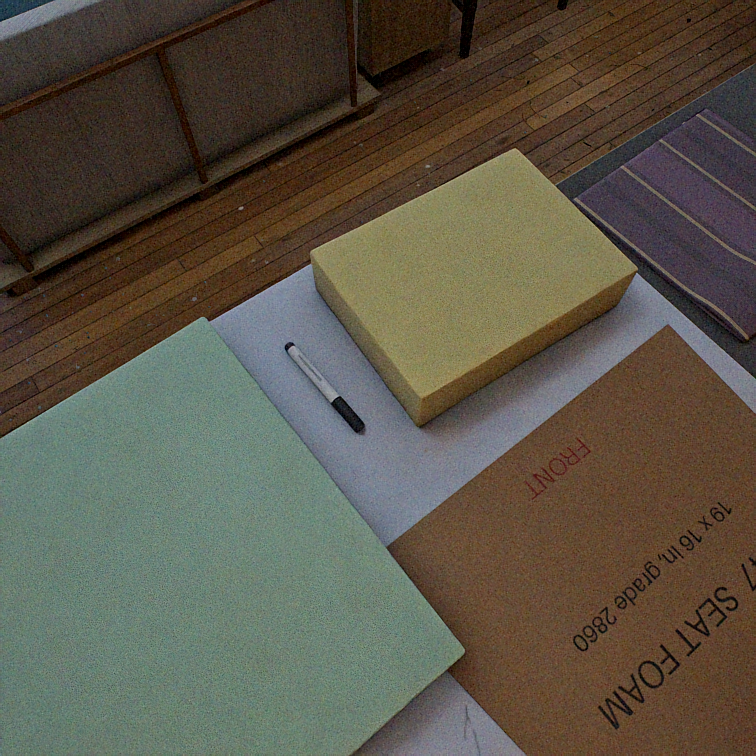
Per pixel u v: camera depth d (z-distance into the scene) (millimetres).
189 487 666
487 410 758
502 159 833
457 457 732
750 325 868
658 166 1001
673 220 952
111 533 645
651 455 729
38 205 1759
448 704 620
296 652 593
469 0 2125
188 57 1683
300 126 2093
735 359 854
